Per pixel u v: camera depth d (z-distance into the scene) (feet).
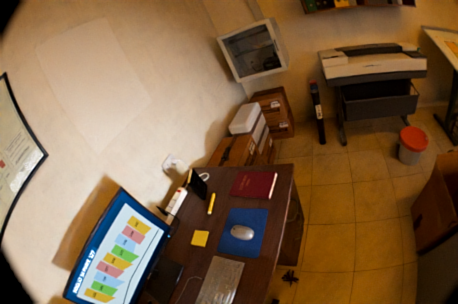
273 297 2.759
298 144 6.538
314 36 4.947
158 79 3.420
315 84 5.180
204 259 1.988
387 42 3.882
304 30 4.920
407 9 2.562
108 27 2.142
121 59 2.543
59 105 1.516
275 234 1.960
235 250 1.959
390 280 1.770
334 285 2.429
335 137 5.948
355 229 3.238
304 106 7.060
